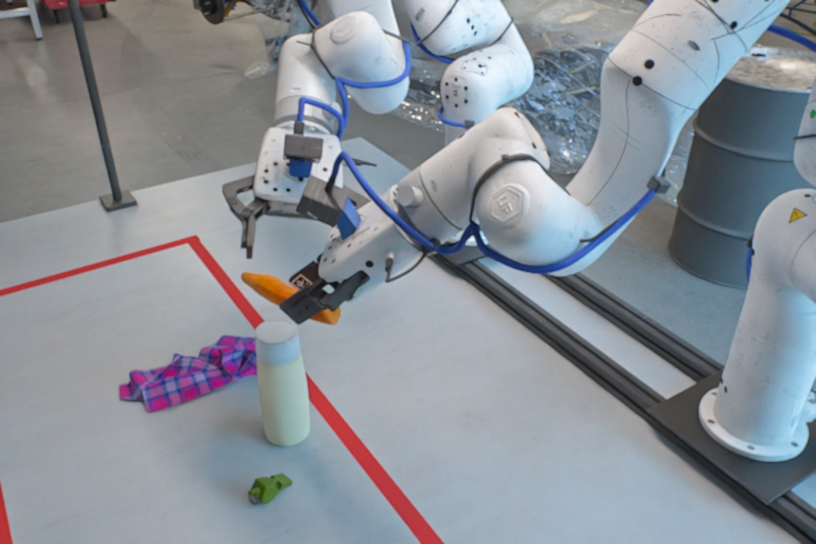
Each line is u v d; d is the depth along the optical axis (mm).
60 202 3258
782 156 2432
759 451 896
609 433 985
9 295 1247
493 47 1235
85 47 1348
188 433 982
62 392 1048
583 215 675
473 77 1168
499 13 1241
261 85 4545
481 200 656
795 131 2388
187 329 1170
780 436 897
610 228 668
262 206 859
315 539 844
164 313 1206
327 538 846
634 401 1017
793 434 920
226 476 921
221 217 1475
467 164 683
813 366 845
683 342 1098
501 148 662
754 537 849
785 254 778
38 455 949
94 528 856
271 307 1221
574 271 707
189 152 3708
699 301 2646
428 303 1232
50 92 4428
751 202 2542
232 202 855
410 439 975
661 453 956
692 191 2703
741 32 588
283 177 861
